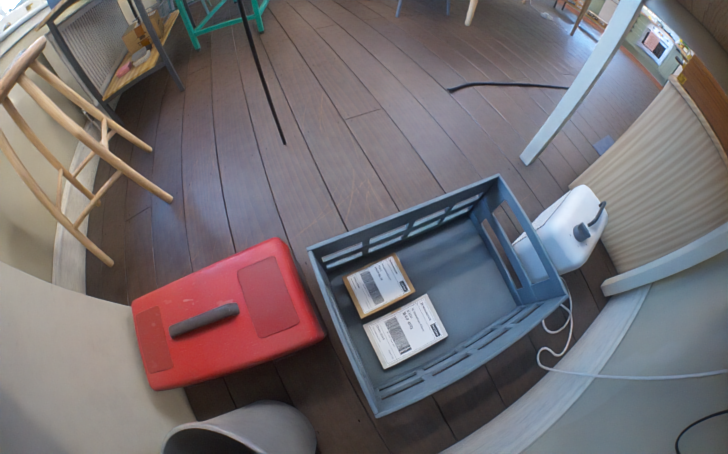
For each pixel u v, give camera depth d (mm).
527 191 703
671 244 350
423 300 533
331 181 698
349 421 440
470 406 450
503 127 820
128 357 316
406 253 601
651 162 374
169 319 357
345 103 838
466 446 375
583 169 762
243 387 459
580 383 334
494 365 491
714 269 162
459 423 432
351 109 825
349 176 706
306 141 760
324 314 548
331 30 1116
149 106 891
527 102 908
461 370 335
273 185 690
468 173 722
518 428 337
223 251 602
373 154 740
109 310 324
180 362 325
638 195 447
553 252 439
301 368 491
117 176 469
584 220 415
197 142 767
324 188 688
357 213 658
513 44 1187
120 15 789
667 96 254
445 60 1002
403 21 1195
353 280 527
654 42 1509
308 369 491
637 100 1199
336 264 558
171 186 687
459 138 782
